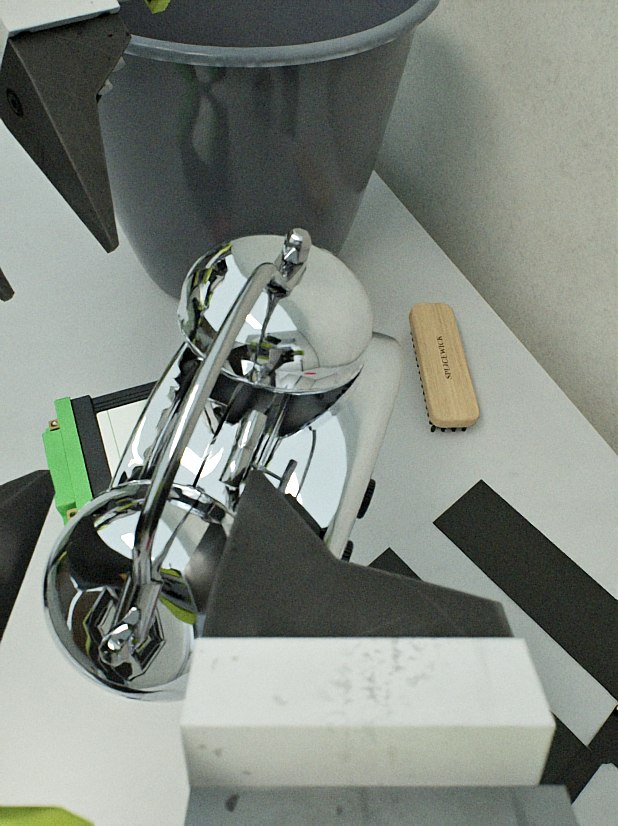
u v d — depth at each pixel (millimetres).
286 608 79
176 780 395
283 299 139
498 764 66
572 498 527
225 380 166
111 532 124
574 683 444
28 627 439
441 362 560
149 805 386
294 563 91
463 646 71
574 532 510
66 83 187
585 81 520
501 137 629
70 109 189
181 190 459
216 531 128
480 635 76
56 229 664
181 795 390
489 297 733
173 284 580
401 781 67
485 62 614
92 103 193
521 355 612
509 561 489
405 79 737
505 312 716
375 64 415
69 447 441
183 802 388
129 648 119
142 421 153
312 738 64
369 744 64
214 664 69
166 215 488
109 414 463
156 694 129
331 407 151
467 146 679
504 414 571
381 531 498
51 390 551
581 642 458
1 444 518
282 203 476
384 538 495
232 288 140
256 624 77
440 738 64
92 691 420
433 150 735
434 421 533
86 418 457
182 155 430
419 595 82
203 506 132
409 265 672
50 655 430
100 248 653
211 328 141
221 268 143
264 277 116
